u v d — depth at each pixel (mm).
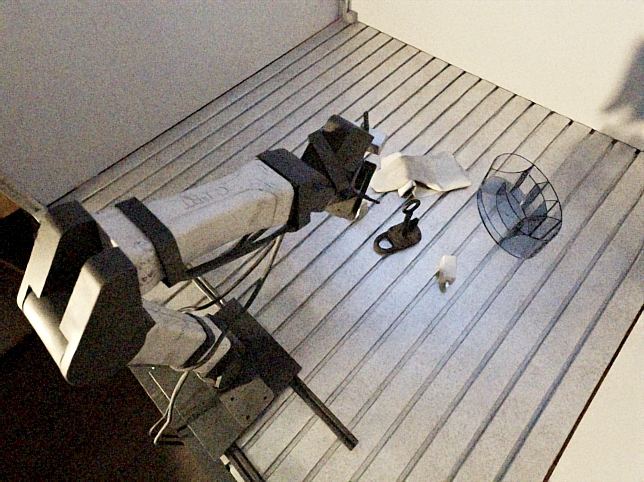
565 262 752
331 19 1225
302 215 414
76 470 1286
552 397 627
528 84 973
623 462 457
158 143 983
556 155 896
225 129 999
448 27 1026
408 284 743
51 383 1439
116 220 291
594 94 882
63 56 735
